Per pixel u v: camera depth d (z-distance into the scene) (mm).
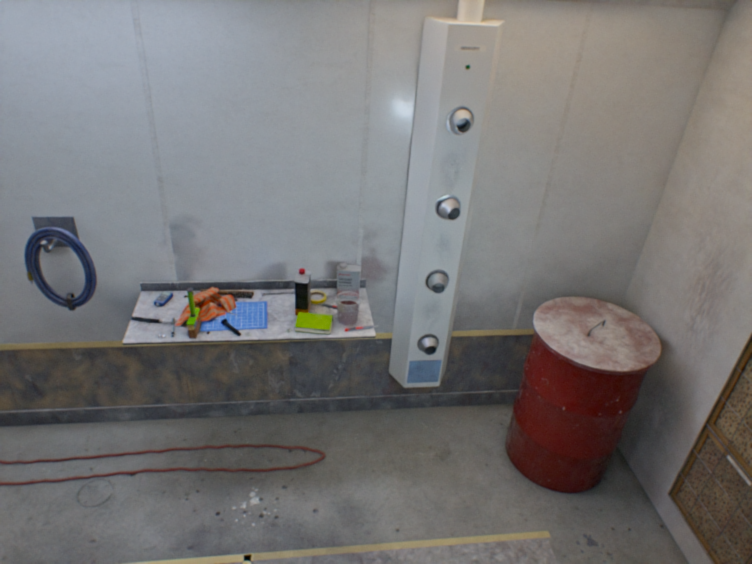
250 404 3411
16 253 2730
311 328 2676
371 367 3382
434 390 3546
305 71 2442
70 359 3092
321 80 2470
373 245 2942
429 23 2354
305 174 2691
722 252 2571
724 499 2614
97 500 2917
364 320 2802
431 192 2655
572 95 2637
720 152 2572
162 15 2264
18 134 2440
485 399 3629
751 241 2408
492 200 2885
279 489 3037
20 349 3019
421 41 2434
